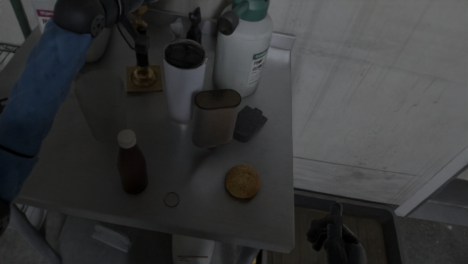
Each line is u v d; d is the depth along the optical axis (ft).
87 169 2.125
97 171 2.126
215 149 2.359
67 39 1.387
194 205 2.075
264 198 2.173
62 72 1.407
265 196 2.184
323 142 4.360
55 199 1.970
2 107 2.215
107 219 2.014
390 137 4.124
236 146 2.402
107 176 2.115
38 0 2.250
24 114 1.350
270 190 2.217
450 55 3.093
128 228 4.105
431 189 4.892
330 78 3.517
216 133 2.142
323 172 4.901
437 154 4.266
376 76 3.420
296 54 3.332
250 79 2.552
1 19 3.404
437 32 2.929
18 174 1.367
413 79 3.383
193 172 2.219
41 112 1.389
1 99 2.212
